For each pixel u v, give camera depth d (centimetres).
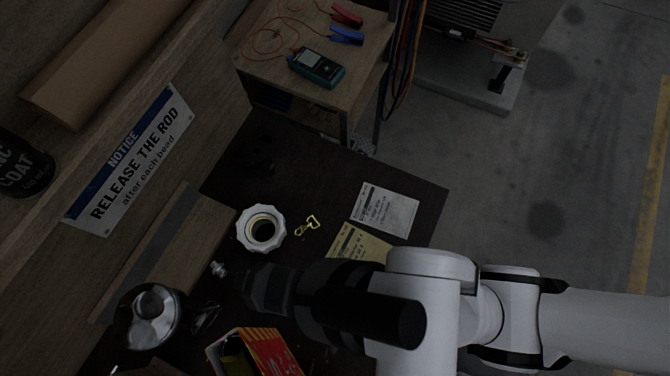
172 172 80.3
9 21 41.3
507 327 46.1
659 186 183.1
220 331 80.3
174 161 79.4
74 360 75.0
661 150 191.0
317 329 34.5
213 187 93.7
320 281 35.3
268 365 54.5
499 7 152.4
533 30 154.6
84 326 73.6
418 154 191.9
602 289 164.3
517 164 188.9
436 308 28.2
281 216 81.6
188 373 77.2
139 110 49.5
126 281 76.8
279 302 38.4
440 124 198.8
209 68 77.7
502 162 189.5
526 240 173.5
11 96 44.6
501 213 178.8
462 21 169.1
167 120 71.5
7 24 41.3
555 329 44.4
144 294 55.0
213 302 77.0
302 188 93.2
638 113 200.0
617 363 40.6
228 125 94.2
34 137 47.4
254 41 107.1
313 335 35.7
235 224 89.8
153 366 76.5
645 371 39.0
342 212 90.6
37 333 63.2
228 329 80.5
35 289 59.1
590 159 189.5
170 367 76.6
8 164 39.0
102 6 50.6
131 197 70.7
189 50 53.8
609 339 40.5
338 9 105.9
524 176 186.3
